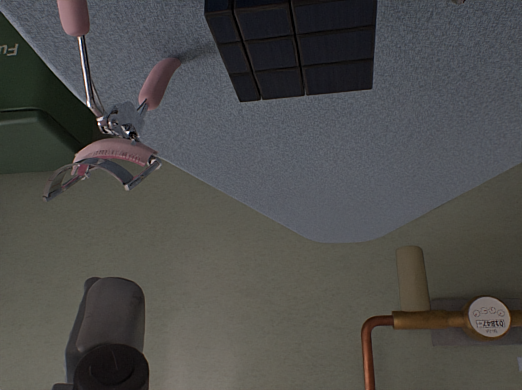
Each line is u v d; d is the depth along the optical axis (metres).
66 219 1.348
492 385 1.082
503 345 1.108
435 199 0.500
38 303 1.272
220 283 1.234
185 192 1.334
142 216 1.324
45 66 1.145
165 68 0.261
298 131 0.365
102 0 0.240
